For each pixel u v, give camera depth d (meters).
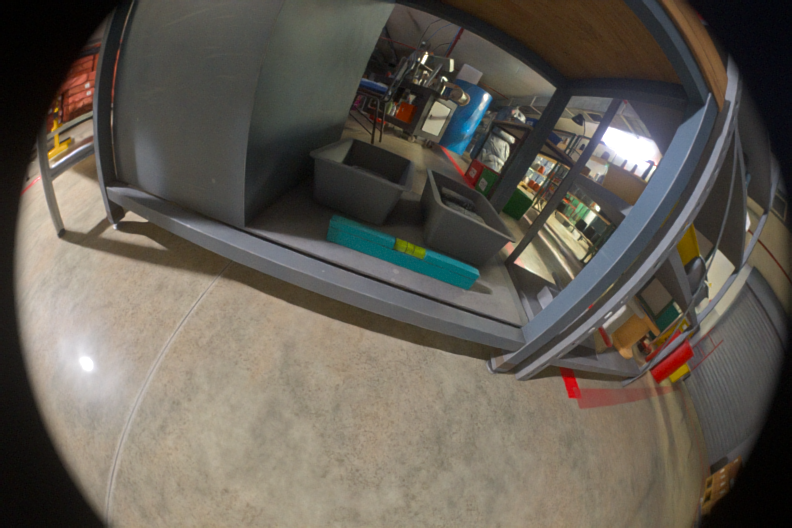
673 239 0.213
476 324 0.394
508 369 0.479
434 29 3.258
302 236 0.367
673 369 0.835
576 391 0.558
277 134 0.298
